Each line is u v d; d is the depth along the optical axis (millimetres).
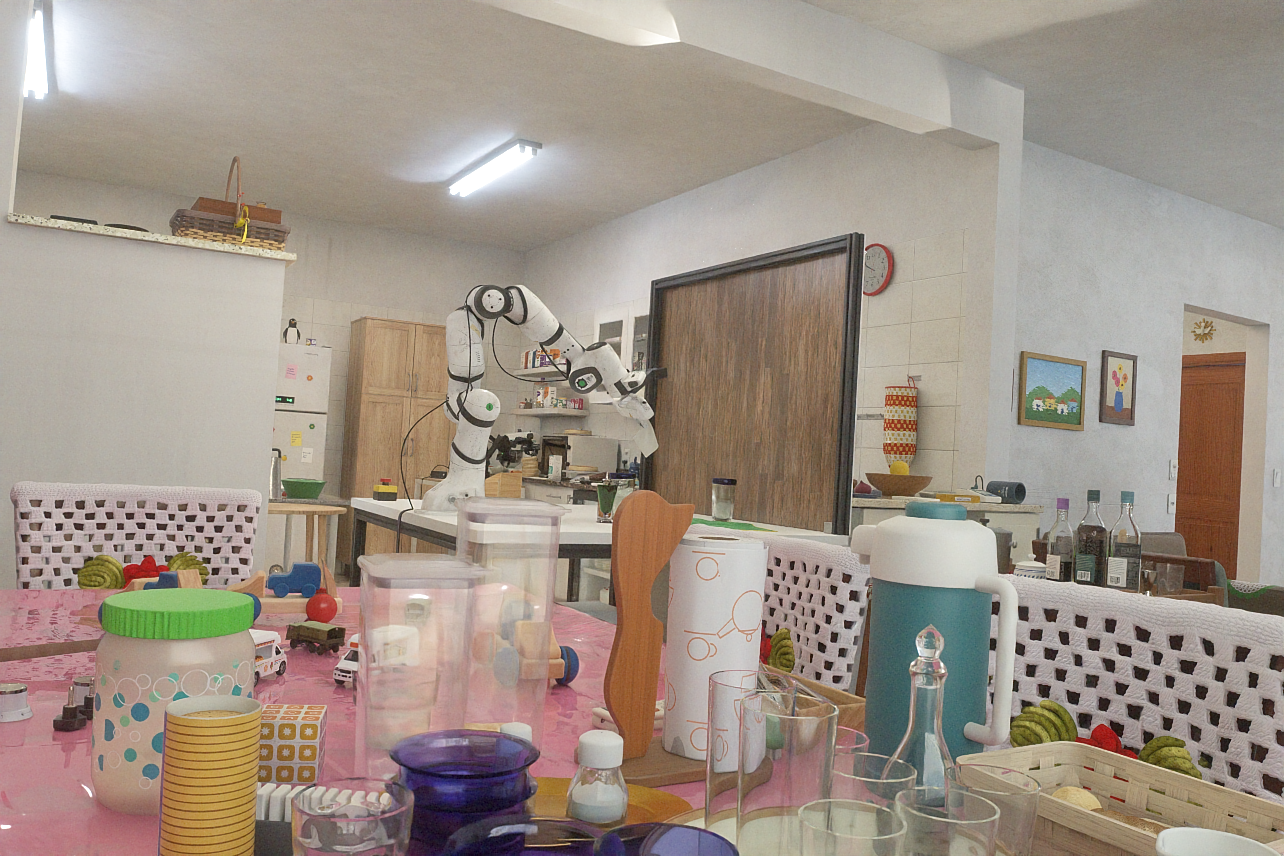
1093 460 5363
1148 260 5616
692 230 6387
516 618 1375
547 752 1028
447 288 8382
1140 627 994
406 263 8201
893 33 3927
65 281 2493
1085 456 5327
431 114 5238
